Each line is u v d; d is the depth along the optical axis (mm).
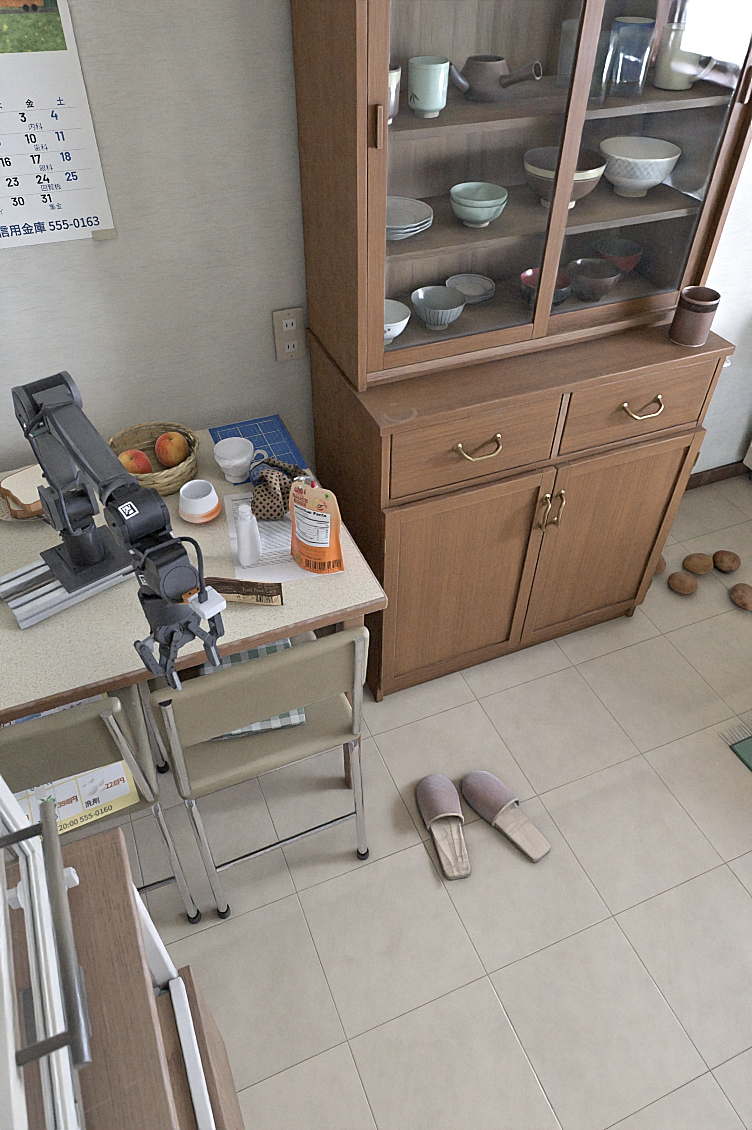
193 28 1375
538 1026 1585
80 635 1385
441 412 1559
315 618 1422
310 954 1685
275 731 1525
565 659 2297
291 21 1427
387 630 1938
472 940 1709
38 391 1115
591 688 2219
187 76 1419
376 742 2082
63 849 867
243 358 1838
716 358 1774
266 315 1789
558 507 1884
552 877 1814
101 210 1507
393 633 1956
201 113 1467
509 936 1715
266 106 1503
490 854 1854
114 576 1473
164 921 1734
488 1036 1572
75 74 1350
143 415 1833
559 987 1640
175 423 1756
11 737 1125
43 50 1311
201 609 984
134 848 1859
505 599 2066
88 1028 693
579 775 2012
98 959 782
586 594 2209
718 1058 1546
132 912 817
